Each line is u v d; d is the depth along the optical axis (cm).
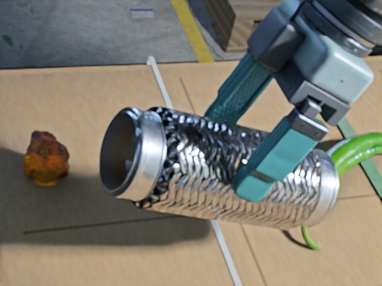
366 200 77.1
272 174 54.7
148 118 54.7
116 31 224.3
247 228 71.3
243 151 57.3
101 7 231.8
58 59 209.7
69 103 79.4
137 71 85.4
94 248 66.3
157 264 66.3
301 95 52.0
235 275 66.9
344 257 71.0
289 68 53.5
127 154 59.7
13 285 62.0
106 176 57.8
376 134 80.1
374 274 70.1
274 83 88.6
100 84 82.6
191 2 243.3
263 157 53.7
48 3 228.1
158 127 54.5
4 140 73.7
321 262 70.0
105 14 229.5
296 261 69.5
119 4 234.8
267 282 67.1
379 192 78.0
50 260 64.5
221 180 56.0
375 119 87.2
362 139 78.2
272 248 70.1
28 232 66.2
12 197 68.7
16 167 71.5
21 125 75.7
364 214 75.6
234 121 63.3
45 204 68.8
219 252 68.6
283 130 52.9
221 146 56.2
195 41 227.9
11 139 74.0
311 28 53.0
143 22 230.2
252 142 58.4
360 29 51.4
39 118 76.9
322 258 70.4
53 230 66.9
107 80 83.3
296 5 56.1
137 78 84.5
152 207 55.8
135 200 56.3
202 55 223.4
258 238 70.7
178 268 66.4
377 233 74.0
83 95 80.7
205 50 225.7
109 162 58.6
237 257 68.6
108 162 58.5
